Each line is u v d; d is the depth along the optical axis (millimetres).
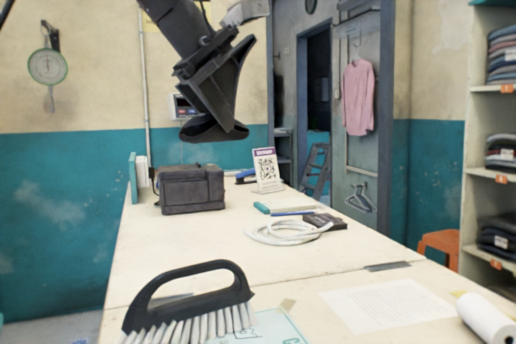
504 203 1977
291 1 4915
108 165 2326
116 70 2273
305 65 4884
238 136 526
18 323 2277
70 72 2207
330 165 4143
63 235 2304
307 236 872
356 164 3638
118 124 2313
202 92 466
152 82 2337
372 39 3263
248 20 512
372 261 765
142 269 755
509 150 1694
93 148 2291
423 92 2711
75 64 2209
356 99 3351
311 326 544
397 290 643
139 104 2332
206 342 511
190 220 1081
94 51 2228
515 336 466
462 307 530
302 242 868
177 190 1129
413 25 2767
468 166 1883
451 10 2424
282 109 5477
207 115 511
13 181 2195
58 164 2249
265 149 1430
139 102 2331
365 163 3487
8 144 2165
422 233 2812
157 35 2312
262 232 961
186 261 789
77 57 2207
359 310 583
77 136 2258
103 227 2362
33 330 2199
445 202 2574
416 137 2810
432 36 2595
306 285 670
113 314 590
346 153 3767
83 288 2374
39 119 2192
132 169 1261
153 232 982
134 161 1261
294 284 675
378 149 2966
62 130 2232
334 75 3944
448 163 2527
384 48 2815
